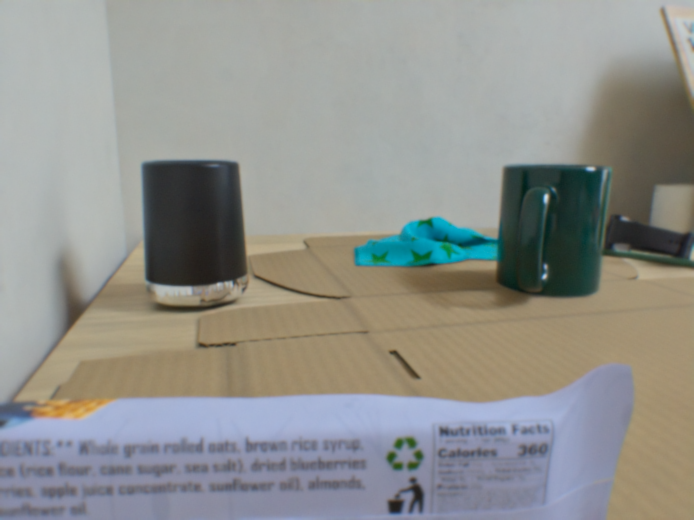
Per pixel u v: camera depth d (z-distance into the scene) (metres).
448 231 0.537
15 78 0.297
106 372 0.243
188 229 0.329
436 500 0.100
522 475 0.101
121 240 0.596
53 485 0.095
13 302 0.280
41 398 0.223
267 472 0.097
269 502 0.098
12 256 0.282
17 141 0.296
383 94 0.665
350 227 0.690
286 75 0.629
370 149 0.675
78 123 0.431
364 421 0.099
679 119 0.793
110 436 0.095
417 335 0.296
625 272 0.457
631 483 0.165
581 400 0.104
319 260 0.495
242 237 0.359
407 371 0.254
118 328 0.311
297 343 0.282
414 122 0.684
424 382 0.236
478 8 0.675
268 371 0.246
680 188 0.664
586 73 0.735
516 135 0.726
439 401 0.109
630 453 0.182
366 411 0.101
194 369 0.247
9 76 0.289
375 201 0.692
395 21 0.650
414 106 0.679
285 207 0.662
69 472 0.095
